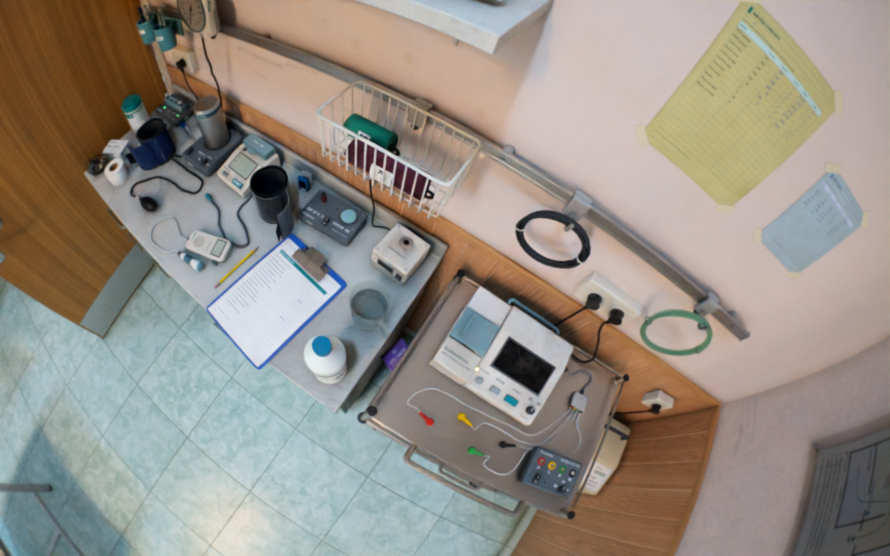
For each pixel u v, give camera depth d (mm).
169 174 990
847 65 139
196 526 1112
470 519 1366
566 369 838
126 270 1455
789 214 348
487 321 846
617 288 725
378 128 652
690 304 625
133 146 1020
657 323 730
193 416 1374
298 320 855
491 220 815
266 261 912
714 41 284
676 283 573
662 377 853
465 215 854
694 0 264
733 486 524
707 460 677
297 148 1017
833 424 307
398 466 1454
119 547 900
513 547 1241
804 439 380
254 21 693
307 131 939
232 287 861
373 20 560
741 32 247
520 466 749
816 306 381
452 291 944
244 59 827
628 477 966
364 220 993
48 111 690
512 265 877
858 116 162
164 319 1557
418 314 1477
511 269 892
